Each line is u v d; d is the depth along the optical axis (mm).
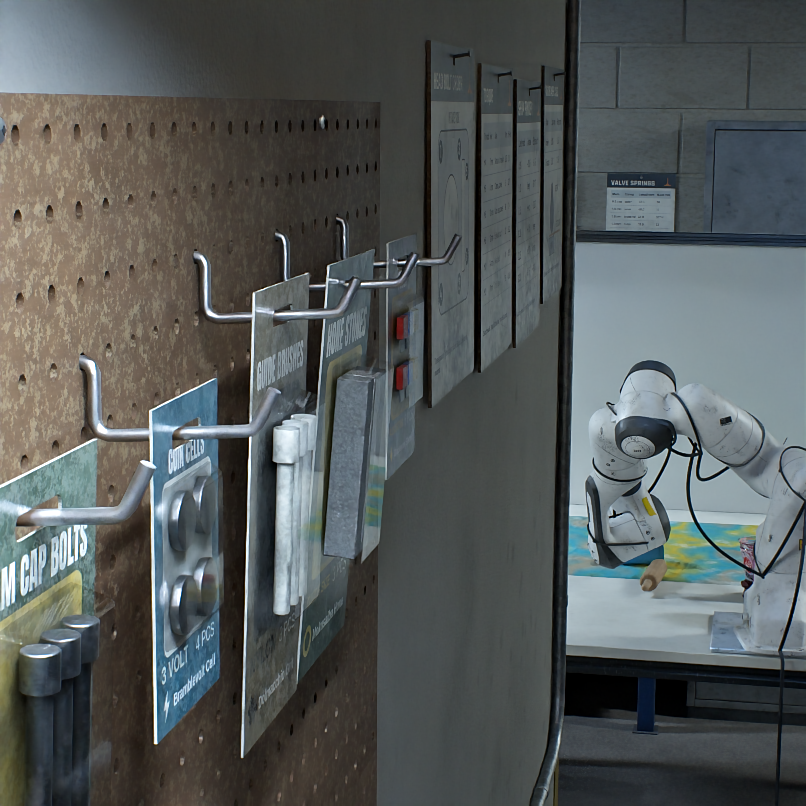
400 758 1334
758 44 5510
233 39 833
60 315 576
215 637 636
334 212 955
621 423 3500
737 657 3542
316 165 911
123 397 638
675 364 4774
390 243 923
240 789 813
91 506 509
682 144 5600
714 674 3576
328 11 1017
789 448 3578
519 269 1881
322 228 929
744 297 4709
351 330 848
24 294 547
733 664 3546
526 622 2127
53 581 485
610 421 3593
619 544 3798
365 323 879
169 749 707
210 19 797
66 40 630
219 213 746
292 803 912
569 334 2378
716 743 5187
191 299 713
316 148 910
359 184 1014
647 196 5638
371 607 1094
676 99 5579
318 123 912
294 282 728
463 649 1630
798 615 3547
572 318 2377
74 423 592
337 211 962
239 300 781
